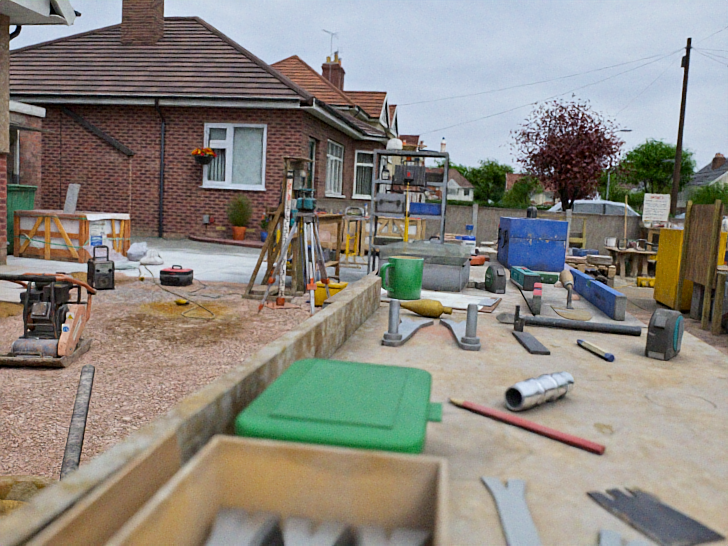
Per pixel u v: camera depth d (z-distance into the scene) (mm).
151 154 14037
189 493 307
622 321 1304
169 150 13951
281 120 13441
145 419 2776
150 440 363
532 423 587
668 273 7033
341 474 341
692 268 6332
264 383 558
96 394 3072
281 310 5657
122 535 243
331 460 341
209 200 13902
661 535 399
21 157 12078
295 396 443
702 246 6095
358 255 12083
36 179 12547
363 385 479
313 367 523
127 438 364
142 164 14096
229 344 4262
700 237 6167
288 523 323
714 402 708
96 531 264
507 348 935
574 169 14554
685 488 475
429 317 1162
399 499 339
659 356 907
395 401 444
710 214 5941
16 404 2860
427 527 338
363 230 11923
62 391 3080
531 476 485
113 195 14294
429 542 339
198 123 13777
